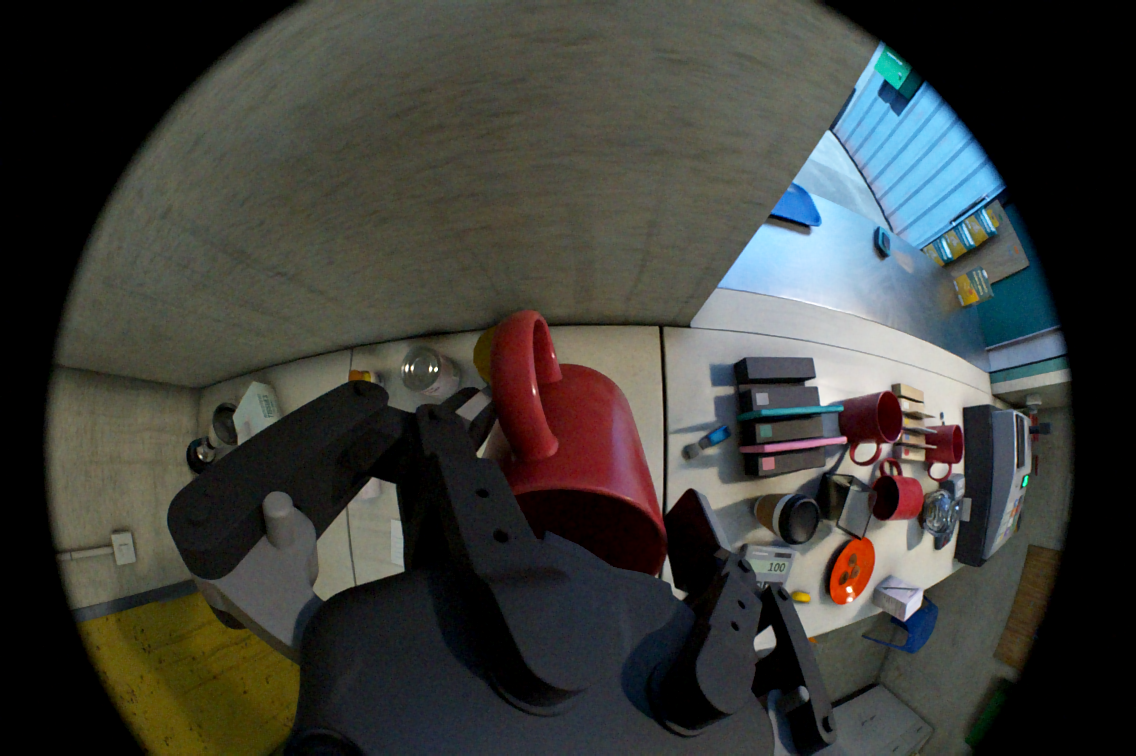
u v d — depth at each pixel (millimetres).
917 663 758
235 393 532
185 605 439
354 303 334
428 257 263
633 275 309
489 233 236
